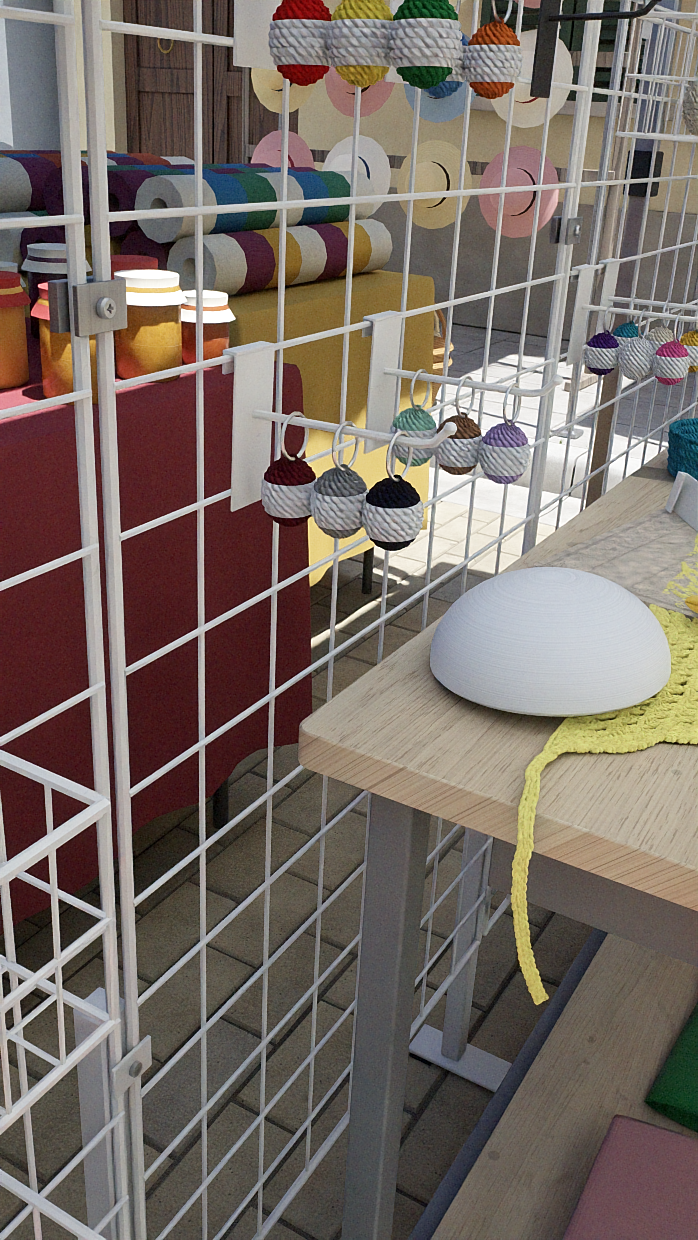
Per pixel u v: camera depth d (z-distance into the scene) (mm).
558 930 1633
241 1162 1247
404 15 490
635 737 641
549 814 573
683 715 671
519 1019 1467
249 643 1589
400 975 729
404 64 498
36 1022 1420
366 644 2479
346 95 4569
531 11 5206
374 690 686
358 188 2366
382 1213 827
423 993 1170
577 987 1277
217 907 1641
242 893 1673
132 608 1340
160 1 6068
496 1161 1058
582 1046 1196
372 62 509
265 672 1642
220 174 2034
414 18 489
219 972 1518
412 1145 1280
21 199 2170
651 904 649
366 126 5585
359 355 2240
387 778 616
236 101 6037
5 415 466
